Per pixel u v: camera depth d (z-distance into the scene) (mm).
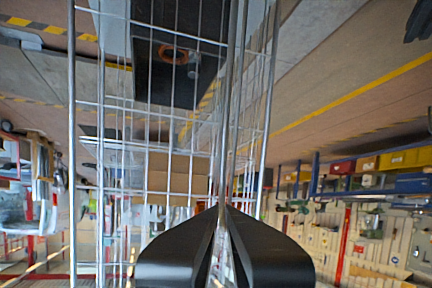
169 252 78
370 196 3142
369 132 2892
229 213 122
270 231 94
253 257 74
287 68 1704
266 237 88
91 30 1448
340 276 6730
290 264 71
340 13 1211
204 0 913
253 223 104
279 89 2007
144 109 2478
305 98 2136
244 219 110
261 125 2890
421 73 1666
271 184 5852
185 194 957
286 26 1318
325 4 1164
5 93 2442
